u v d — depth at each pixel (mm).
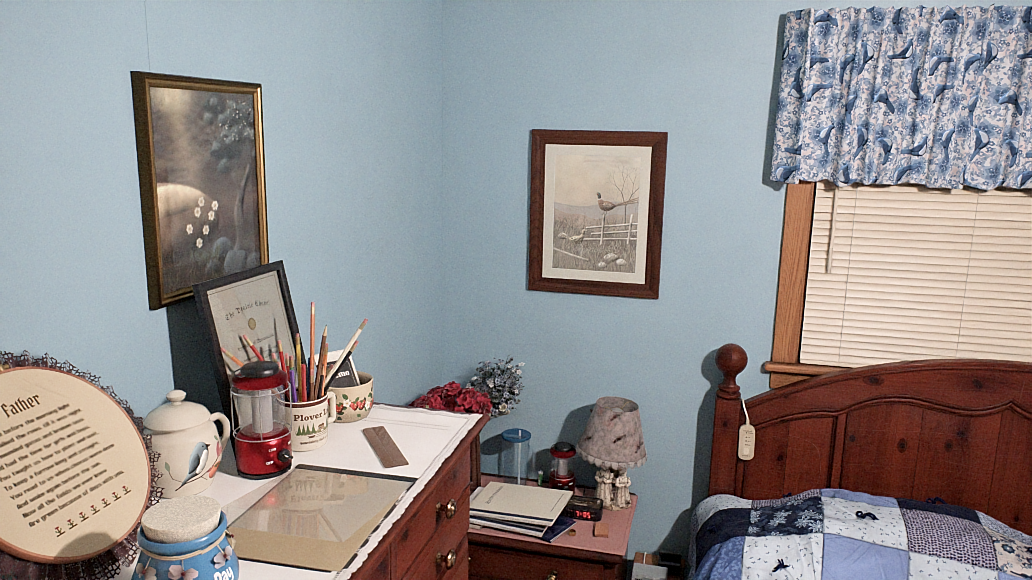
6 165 971
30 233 1012
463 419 1477
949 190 2146
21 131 989
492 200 2483
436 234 2496
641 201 2353
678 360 2431
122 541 970
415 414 1494
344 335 1910
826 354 2318
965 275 2181
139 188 1198
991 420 2160
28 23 988
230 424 1267
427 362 2496
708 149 2287
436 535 1326
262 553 1001
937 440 2206
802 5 2151
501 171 2458
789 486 2339
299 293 1687
